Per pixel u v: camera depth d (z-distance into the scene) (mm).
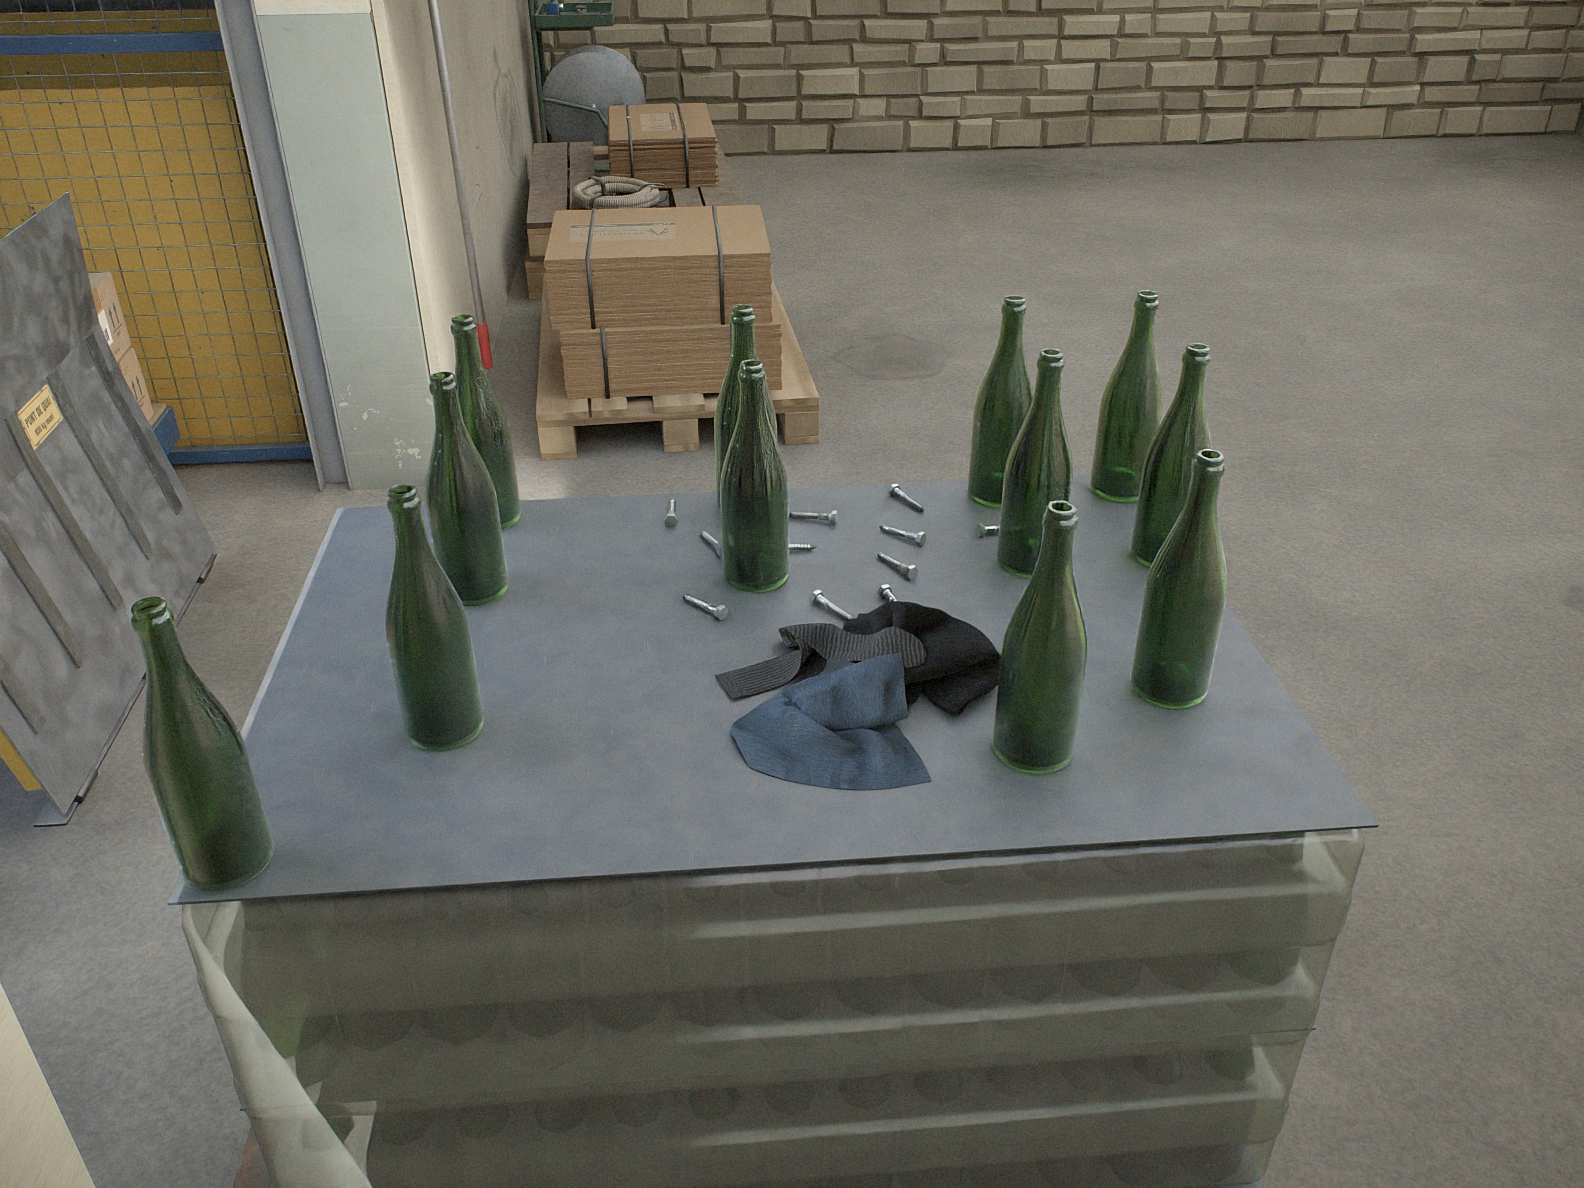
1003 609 1676
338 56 3026
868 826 1334
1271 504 3505
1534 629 2992
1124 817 1343
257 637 2991
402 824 1340
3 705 2349
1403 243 5414
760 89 6499
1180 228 5604
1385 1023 2058
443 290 3576
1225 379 4222
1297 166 6461
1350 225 5628
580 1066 1454
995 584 1727
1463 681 2825
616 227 3807
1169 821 1338
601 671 1565
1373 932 2219
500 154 4900
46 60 4364
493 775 1404
